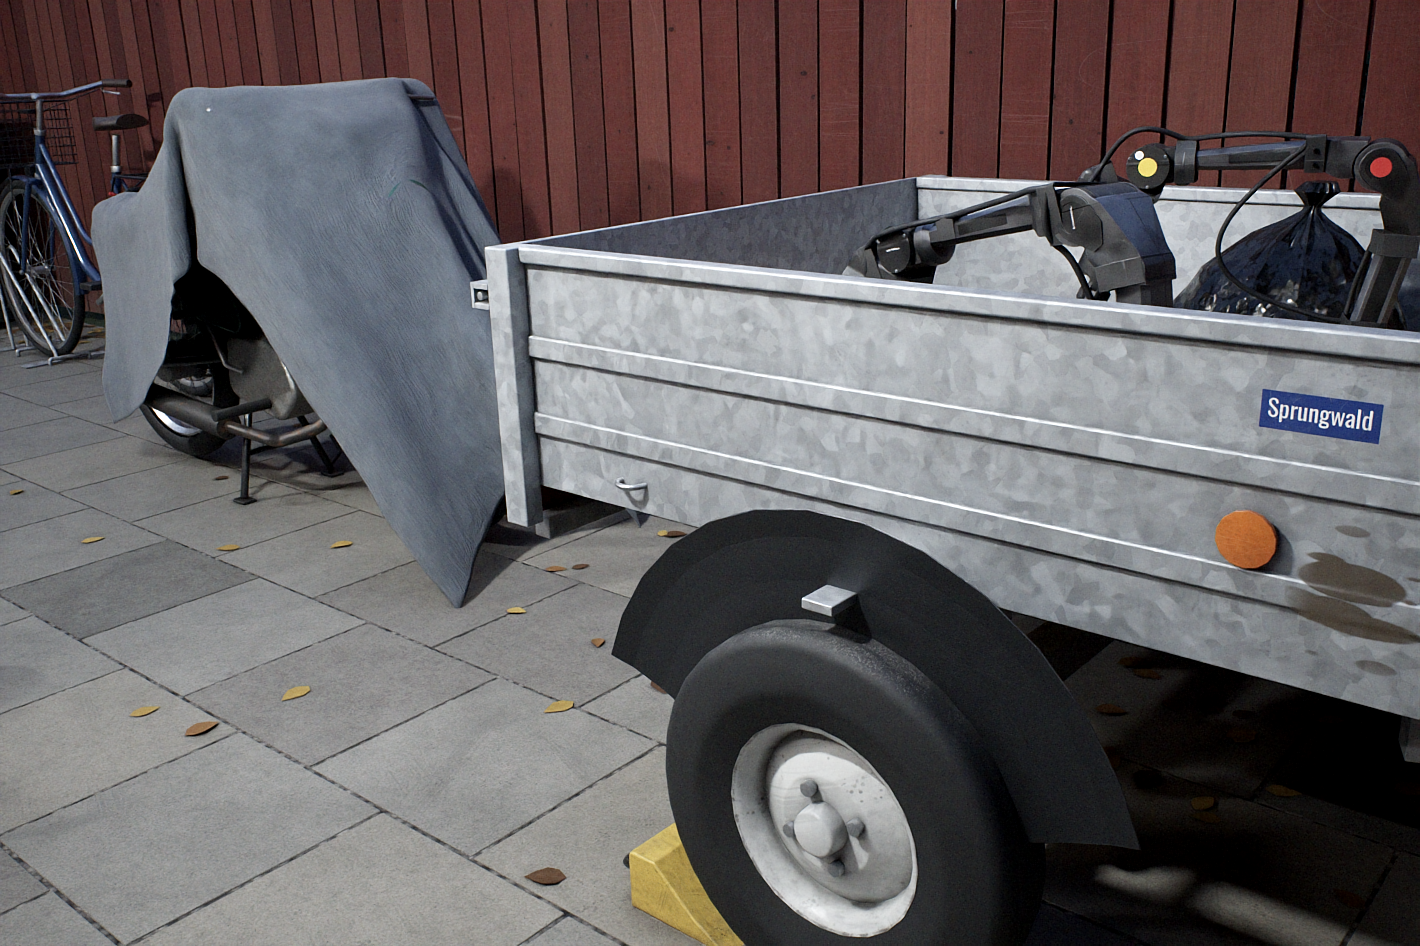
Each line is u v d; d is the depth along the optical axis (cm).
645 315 164.3
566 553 293.6
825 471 151.8
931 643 133.2
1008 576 139.1
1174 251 225.8
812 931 149.3
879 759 135.3
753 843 153.3
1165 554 126.0
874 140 295.6
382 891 175.5
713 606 152.7
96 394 453.6
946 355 137.1
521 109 367.9
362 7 402.2
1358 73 228.6
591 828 188.3
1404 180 154.9
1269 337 114.1
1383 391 110.1
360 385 266.6
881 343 142.1
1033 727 127.6
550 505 194.0
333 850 185.1
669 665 160.5
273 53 438.9
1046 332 129.0
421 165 291.4
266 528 315.8
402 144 289.4
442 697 228.7
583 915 169.2
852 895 148.3
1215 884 171.4
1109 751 204.1
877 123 294.0
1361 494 112.7
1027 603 138.4
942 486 141.6
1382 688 116.5
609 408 173.0
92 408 434.8
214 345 325.2
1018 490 135.6
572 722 218.6
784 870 153.0
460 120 385.9
